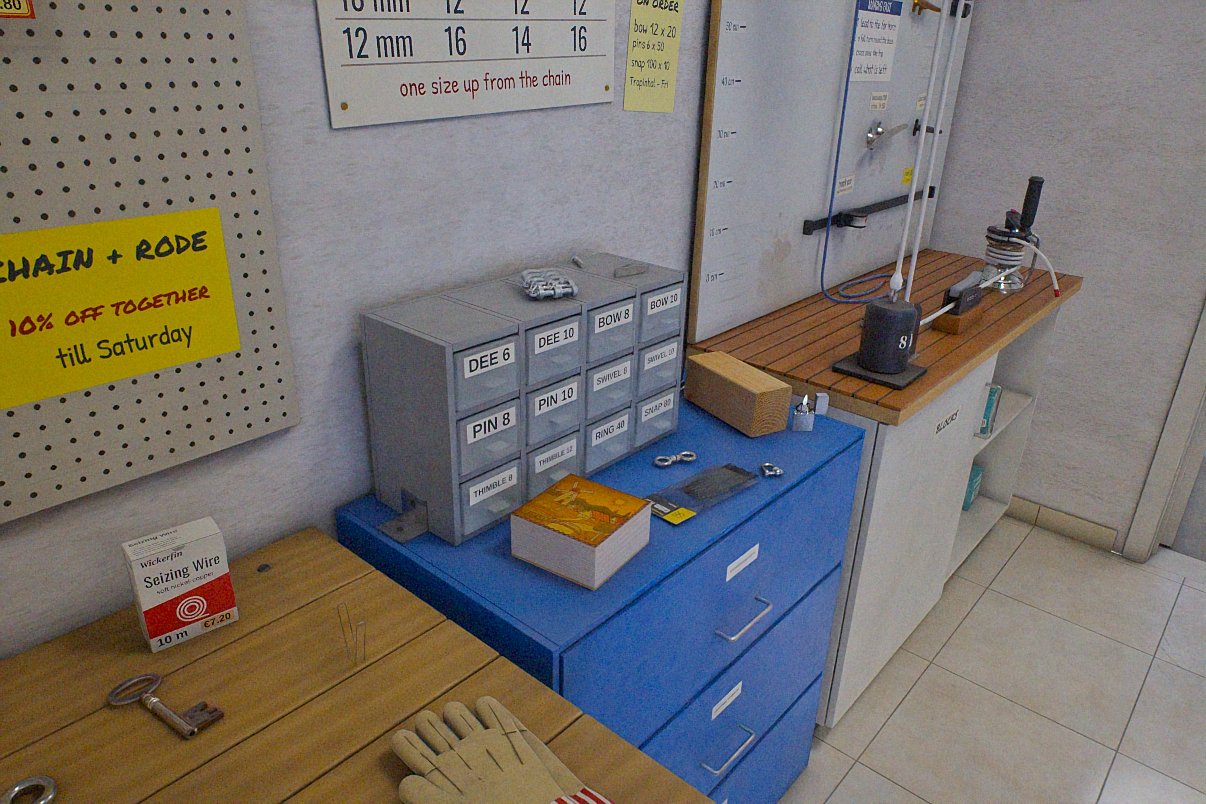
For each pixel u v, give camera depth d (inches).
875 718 80.83
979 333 78.12
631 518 44.34
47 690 35.90
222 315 40.19
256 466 45.07
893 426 63.79
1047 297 89.89
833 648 72.08
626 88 58.62
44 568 38.28
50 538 38.10
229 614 40.06
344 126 43.01
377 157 45.25
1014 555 107.42
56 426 36.03
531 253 56.25
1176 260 95.20
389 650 38.89
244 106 38.16
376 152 45.12
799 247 82.09
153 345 38.13
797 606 61.00
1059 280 96.61
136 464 39.12
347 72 42.28
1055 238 102.75
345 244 45.30
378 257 47.13
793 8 69.18
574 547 42.55
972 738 78.89
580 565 42.76
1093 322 102.66
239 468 44.33
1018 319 82.34
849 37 77.66
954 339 76.16
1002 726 80.41
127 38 33.87
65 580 39.15
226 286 39.93
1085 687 85.65
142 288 37.06
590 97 55.91
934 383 66.16
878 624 76.75
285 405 44.23
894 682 85.45
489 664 38.25
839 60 77.48
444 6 45.44
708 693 53.19
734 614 52.72
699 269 69.89
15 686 36.05
